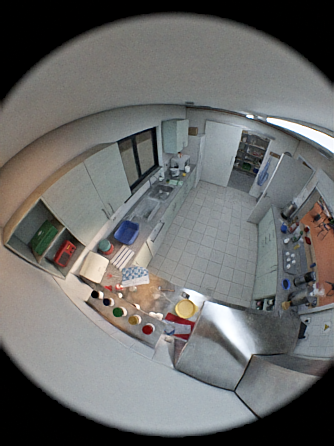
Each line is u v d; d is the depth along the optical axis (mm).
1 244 241
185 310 1145
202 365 358
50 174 695
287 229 1839
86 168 798
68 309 459
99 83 115
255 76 75
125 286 1341
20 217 387
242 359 304
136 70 101
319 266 2001
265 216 2550
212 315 565
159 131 2039
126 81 153
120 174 1217
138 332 672
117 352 362
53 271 718
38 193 524
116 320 714
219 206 3456
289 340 308
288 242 1662
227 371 283
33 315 183
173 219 3161
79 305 610
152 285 1373
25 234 555
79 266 1333
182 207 3421
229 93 271
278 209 2176
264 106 295
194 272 2338
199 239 2801
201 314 597
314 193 1328
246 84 128
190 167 3082
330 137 89
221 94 326
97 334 427
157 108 1616
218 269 2355
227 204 3514
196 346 459
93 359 220
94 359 223
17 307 130
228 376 257
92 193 960
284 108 180
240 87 163
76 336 292
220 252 2589
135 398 108
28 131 143
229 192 3880
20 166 383
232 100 425
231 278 2219
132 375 232
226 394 160
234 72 88
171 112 2048
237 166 4975
